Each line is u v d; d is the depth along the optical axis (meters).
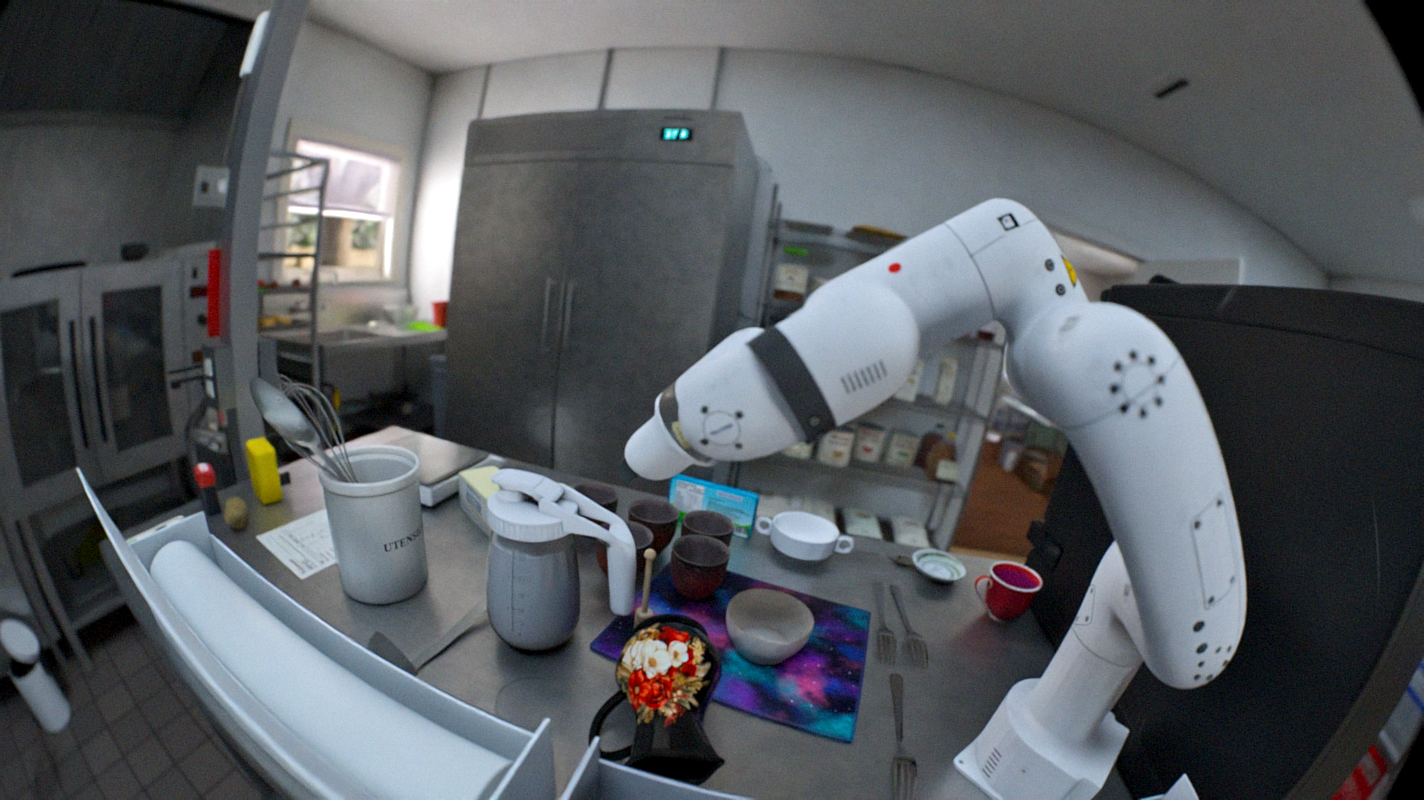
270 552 0.486
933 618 0.587
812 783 0.333
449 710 0.295
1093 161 1.849
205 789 0.554
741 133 1.703
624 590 0.437
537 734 0.251
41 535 0.651
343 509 0.425
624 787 0.269
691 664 0.371
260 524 0.535
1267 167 0.992
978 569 0.729
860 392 0.272
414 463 0.516
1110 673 0.249
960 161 2.089
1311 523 0.140
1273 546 0.181
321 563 0.501
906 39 1.734
